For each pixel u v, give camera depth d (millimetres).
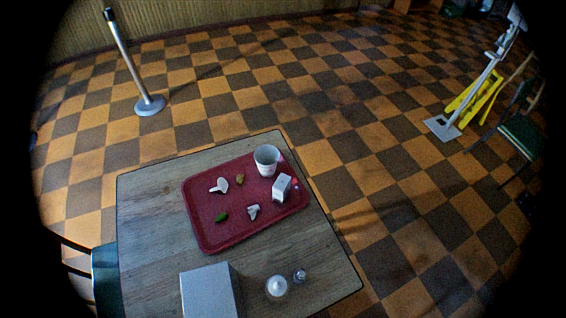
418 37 3513
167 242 704
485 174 1859
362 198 1667
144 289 608
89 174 1636
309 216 793
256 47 2947
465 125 2153
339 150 1940
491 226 1550
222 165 881
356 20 3729
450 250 1438
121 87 2317
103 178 1627
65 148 1770
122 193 797
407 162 1899
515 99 1458
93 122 1980
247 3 3165
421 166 1881
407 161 1906
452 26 4037
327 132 2064
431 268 1363
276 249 717
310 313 607
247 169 896
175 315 576
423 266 1372
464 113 2159
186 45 2911
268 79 2519
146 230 721
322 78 2589
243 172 887
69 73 2468
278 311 606
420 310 1205
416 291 1275
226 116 2119
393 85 2591
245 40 3054
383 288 1287
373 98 2415
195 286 493
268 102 2277
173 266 660
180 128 1994
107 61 2634
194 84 2395
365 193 1694
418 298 1249
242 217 774
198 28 3128
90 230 1370
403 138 2072
